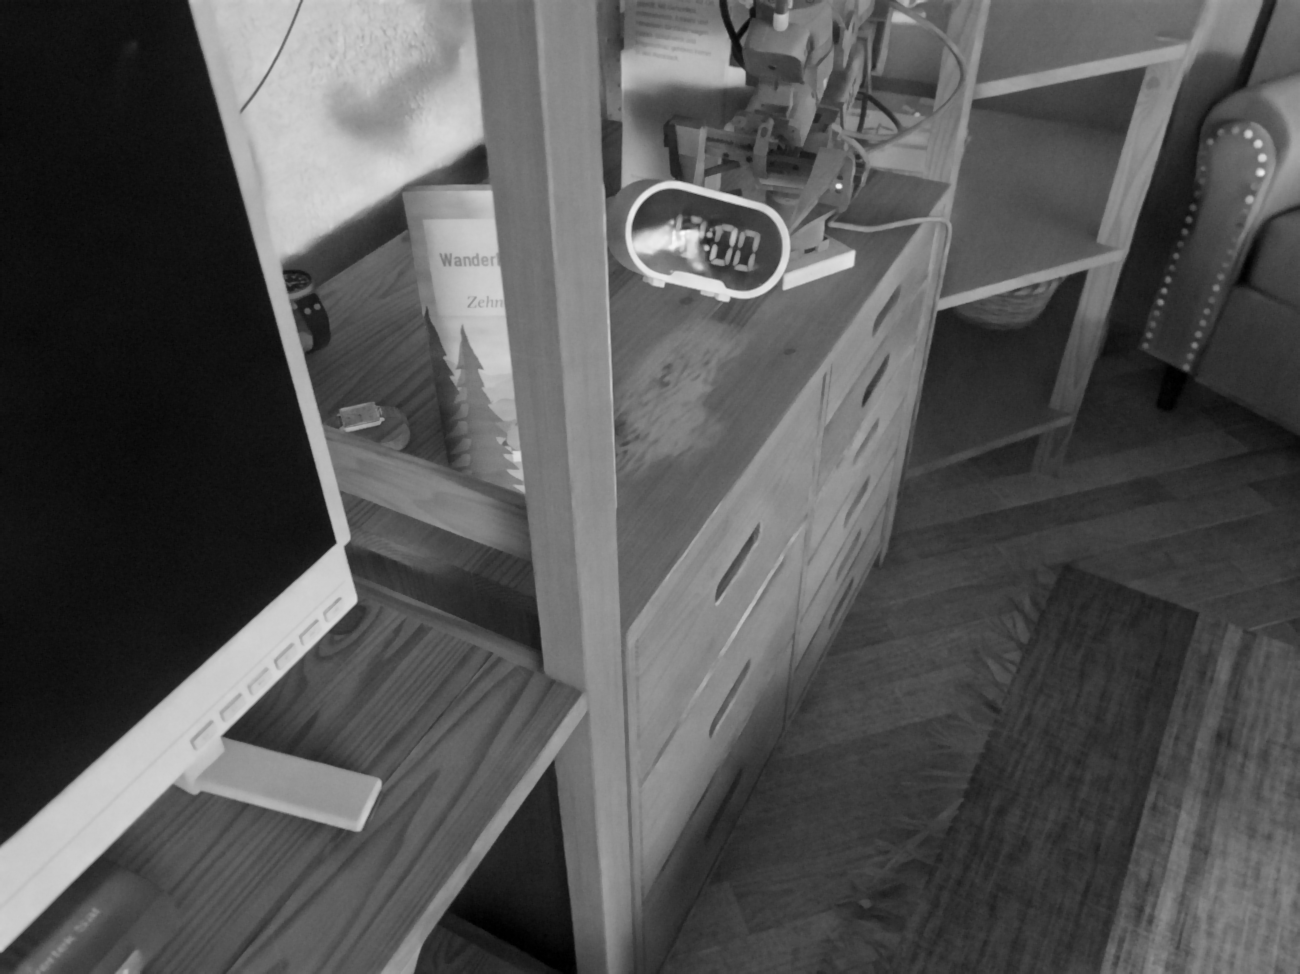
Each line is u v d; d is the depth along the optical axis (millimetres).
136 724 513
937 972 1142
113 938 501
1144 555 1658
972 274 1470
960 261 1501
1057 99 2031
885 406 1293
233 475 522
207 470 506
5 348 396
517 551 639
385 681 668
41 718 461
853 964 1156
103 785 511
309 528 587
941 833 1272
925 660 1494
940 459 1629
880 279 1051
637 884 904
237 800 601
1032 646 1505
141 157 424
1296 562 1642
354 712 649
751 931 1186
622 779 779
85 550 456
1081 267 1509
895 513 1742
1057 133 1874
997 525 1716
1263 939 1168
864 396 1190
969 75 1158
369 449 657
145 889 520
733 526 849
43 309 405
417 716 646
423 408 884
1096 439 1894
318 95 1110
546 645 653
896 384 1316
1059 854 1250
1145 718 1404
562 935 1024
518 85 425
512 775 612
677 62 1096
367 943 534
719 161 1132
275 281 510
